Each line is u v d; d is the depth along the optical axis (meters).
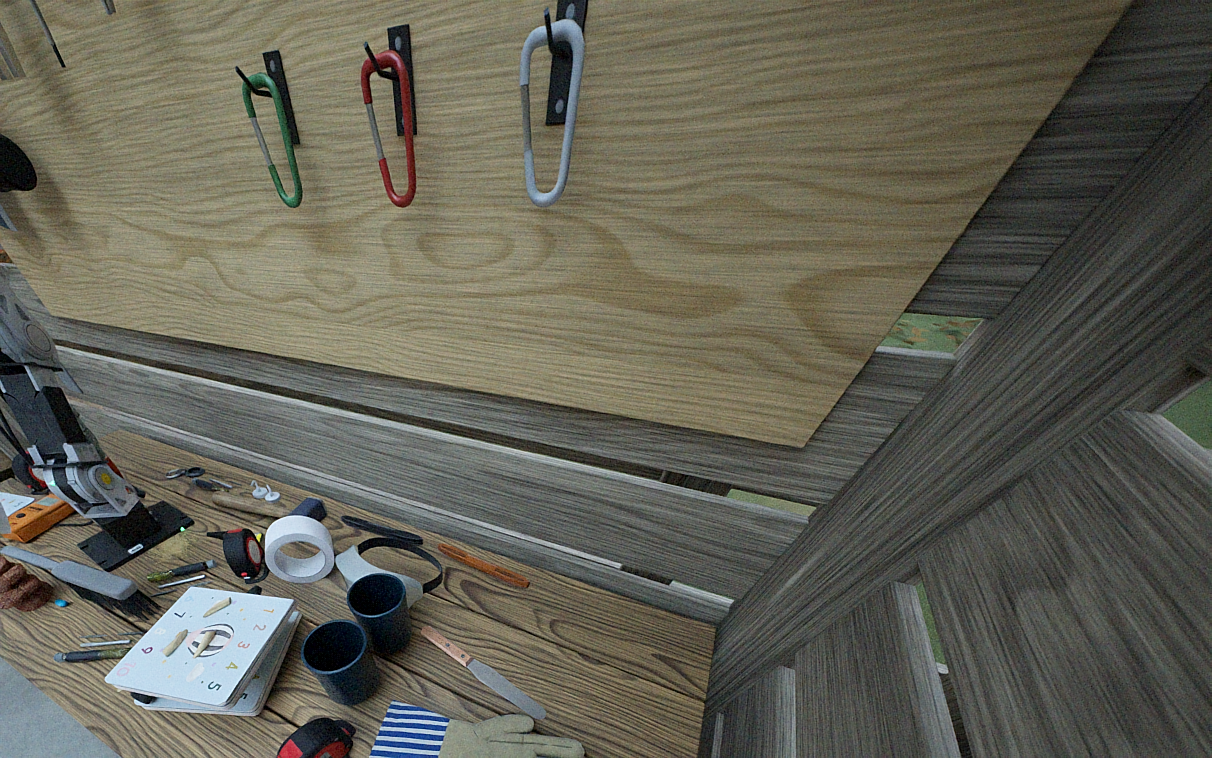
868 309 0.291
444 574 0.646
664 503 0.493
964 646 0.275
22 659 0.568
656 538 0.534
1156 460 0.212
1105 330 0.225
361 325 0.503
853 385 0.336
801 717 0.418
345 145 0.376
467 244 0.385
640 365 0.386
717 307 0.330
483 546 0.720
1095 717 0.194
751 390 0.358
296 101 0.370
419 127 0.341
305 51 0.342
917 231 0.258
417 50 0.309
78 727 1.419
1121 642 0.196
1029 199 0.241
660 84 0.266
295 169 0.388
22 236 0.705
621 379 0.403
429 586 0.582
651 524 0.522
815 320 0.308
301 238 0.461
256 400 0.739
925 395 0.320
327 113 0.365
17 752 1.367
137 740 0.480
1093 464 0.242
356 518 0.732
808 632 0.453
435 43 0.302
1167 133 0.208
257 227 0.477
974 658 0.264
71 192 0.579
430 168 0.357
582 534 0.590
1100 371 0.235
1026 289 0.261
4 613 0.629
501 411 0.512
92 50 0.425
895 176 0.248
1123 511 0.217
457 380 0.493
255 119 0.375
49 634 0.597
